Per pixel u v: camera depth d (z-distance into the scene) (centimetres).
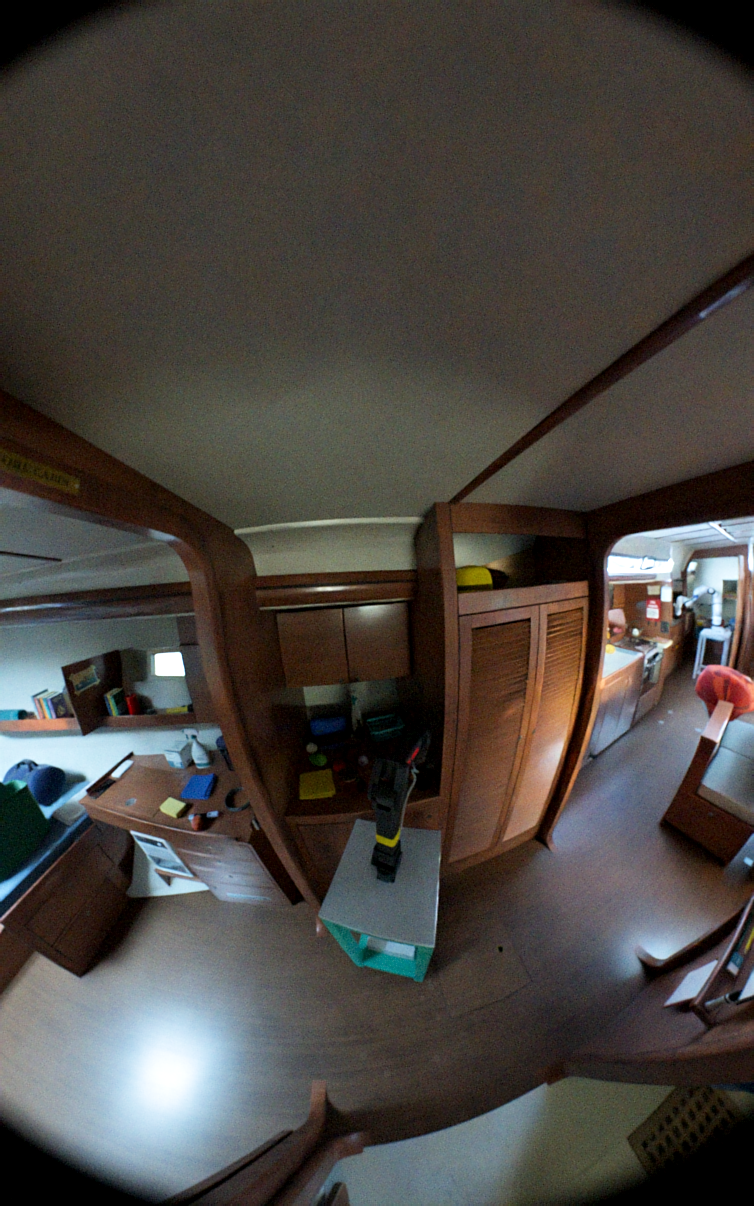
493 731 69.1
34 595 38.5
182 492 33.3
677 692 142.9
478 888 61.1
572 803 93.6
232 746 46.0
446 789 67.6
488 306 10.0
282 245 5.1
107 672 78.6
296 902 58.5
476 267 6.9
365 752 98.9
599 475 39.8
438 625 71.3
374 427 28.3
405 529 81.3
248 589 69.8
